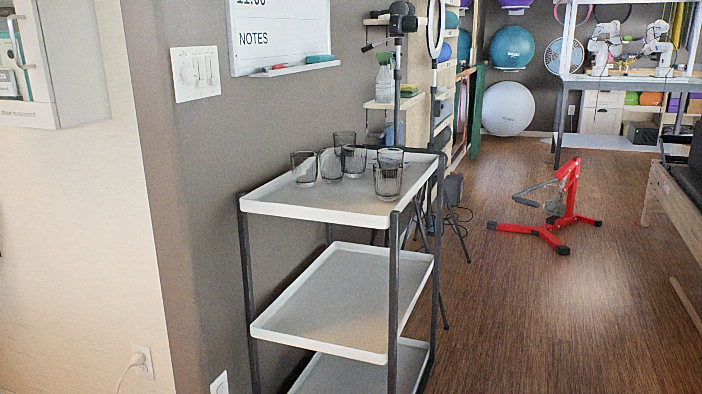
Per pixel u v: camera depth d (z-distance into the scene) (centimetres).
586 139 505.3
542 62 605.0
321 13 171.2
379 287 164.5
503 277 276.1
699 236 227.6
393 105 218.9
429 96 288.9
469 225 349.5
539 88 614.7
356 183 149.0
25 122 115.3
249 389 152.5
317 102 177.7
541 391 189.2
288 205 121.9
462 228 344.3
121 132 127.7
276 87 149.3
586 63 589.3
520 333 225.3
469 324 232.4
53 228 147.3
